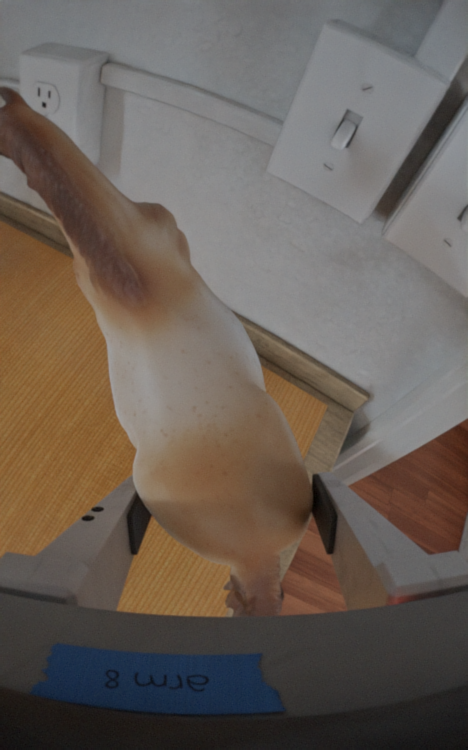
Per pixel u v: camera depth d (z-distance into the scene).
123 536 0.112
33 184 0.102
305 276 0.345
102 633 0.055
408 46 0.157
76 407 0.374
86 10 0.205
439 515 1.376
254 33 0.191
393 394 0.403
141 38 0.219
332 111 0.190
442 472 1.458
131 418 0.125
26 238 0.444
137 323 0.121
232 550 0.121
